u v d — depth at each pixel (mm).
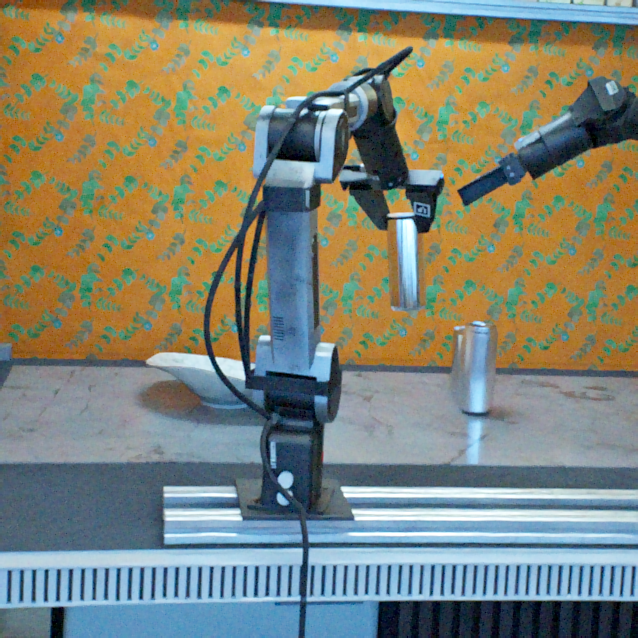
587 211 2287
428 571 1304
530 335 2312
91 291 2165
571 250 2295
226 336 2218
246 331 1289
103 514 1381
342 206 2210
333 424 1816
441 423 1859
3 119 2091
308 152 1249
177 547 1292
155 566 1253
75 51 2090
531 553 1344
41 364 2122
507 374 2256
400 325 2268
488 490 1450
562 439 1809
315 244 1270
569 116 1559
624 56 2246
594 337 2333
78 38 2087
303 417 1319
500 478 1603
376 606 2463
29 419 1754
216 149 2156
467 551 1337
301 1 2106
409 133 2207
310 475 1307
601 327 2332
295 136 1247
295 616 2427
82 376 2037
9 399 1861
